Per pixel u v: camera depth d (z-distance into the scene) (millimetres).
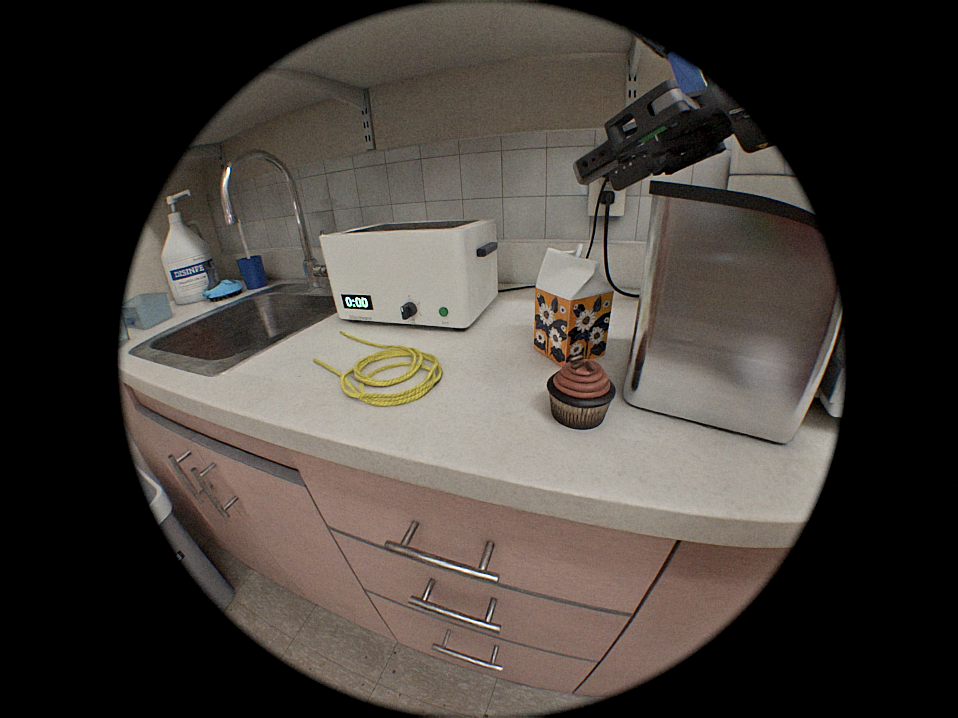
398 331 550
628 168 288
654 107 179
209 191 961
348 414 344
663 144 210
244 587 929
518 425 315
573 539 302
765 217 199
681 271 249
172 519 698
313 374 429
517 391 368
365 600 622
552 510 258
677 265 249
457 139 679
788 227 193
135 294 795
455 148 691
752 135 171
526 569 356
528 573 359
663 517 225
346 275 537
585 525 287
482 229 529
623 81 540
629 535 276
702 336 262
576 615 381
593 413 292
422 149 712
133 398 608
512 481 256
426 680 723
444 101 655
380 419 334
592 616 371
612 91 556
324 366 440
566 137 616
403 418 334
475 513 330
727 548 249
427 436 307
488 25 415
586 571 323
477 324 561
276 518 547
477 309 548
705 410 287
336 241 511
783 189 341
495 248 559
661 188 231
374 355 449
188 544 739
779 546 205
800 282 203
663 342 282
